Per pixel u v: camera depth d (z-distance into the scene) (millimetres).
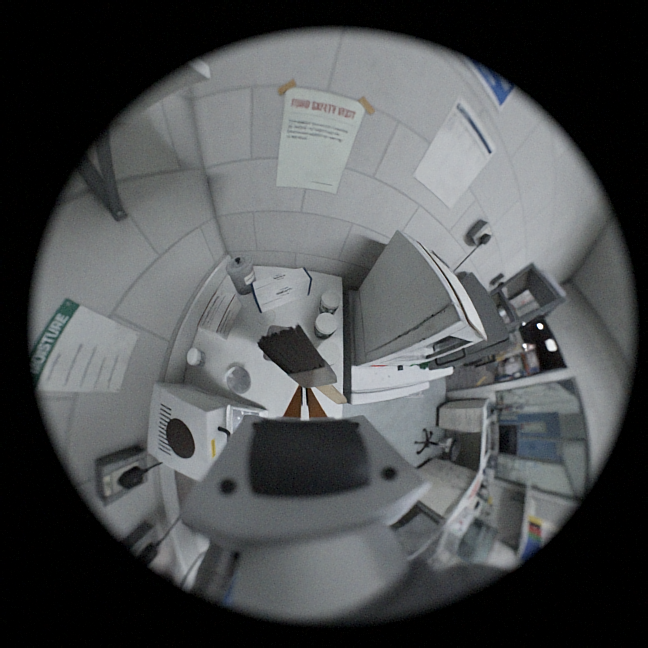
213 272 343
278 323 425
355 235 397
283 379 350
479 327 151
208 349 295
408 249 230
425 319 191
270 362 360
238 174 111
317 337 417
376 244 424
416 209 237
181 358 208
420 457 891
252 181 150
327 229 377
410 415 1226
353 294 653
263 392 311
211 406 153
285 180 178
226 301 317
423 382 547
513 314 261
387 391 473
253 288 345
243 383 292
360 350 451
